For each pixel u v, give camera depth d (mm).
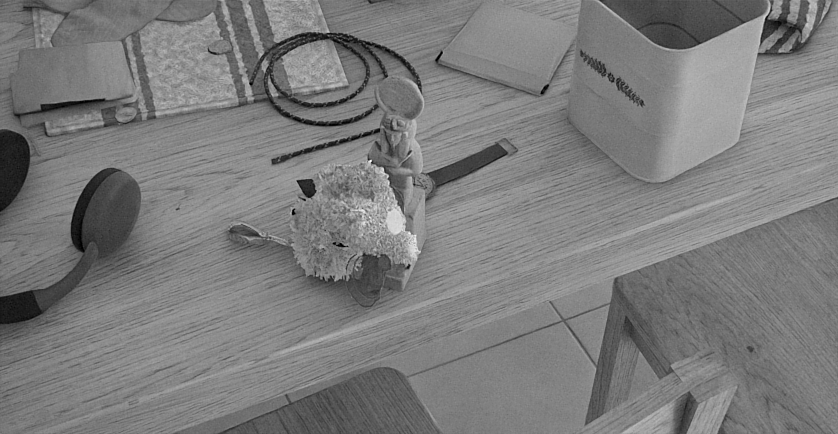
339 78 1460
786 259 1713
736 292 1673
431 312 1264
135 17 1520
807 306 1660
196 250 1288
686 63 1272
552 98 1454
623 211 1340
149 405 1175
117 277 1262
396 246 1193
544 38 1504
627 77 1317
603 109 1370
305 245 1225
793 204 1493
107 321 1225
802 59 1514
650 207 1345
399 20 1539
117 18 1519
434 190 1341
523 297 1381
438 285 1267
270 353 1206
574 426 2095
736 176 1379
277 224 1315
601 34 1324
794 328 1635
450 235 1311
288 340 1217
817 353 1608
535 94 1457
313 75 1462
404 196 1238
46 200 1328
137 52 1483
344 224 1160
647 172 1361
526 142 1405
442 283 1269
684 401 943
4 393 1165
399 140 1190
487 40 1502
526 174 1372
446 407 2114
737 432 1526
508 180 1365
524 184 1362
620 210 1341
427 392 2133
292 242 1299
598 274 1413
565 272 1315
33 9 1533
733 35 1290
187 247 1291
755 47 1328
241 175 1360
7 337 1208
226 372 1192
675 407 940
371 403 1543
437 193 1350
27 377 1178
